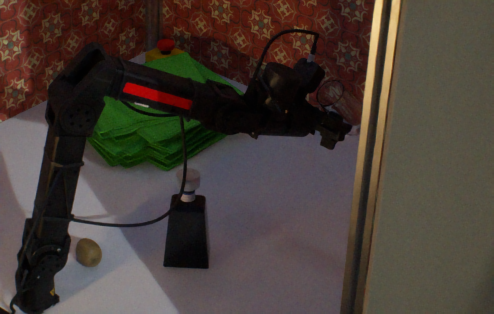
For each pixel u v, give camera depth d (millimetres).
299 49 2241
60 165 1571
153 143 2024
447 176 1238
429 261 1295
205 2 2359
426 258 1283
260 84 1673
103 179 2040
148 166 2086
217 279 1796
